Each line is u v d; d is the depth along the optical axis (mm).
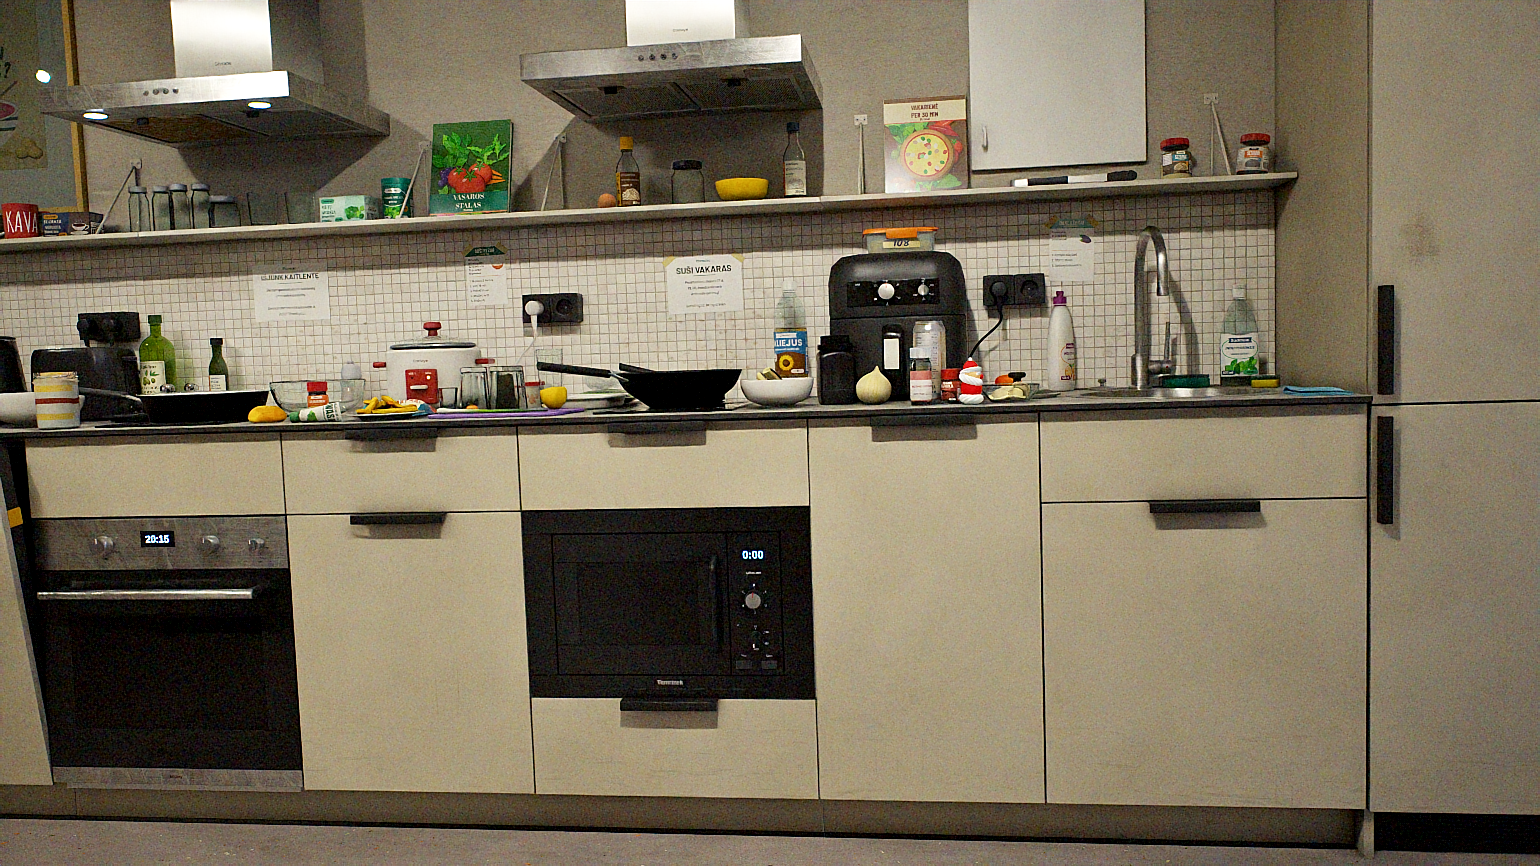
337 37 2986
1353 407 2159
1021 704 2284
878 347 2513
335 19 2983
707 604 2351
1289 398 2151
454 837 2487
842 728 2335
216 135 2927
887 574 2299
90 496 2517
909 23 2794
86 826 2616
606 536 2368
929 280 2480
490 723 2435
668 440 2337
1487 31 2080
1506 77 2081
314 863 2381
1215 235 2731
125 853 2462
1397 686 2187
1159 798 2262
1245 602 2212
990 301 2764
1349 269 2241
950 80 2791
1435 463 2148
